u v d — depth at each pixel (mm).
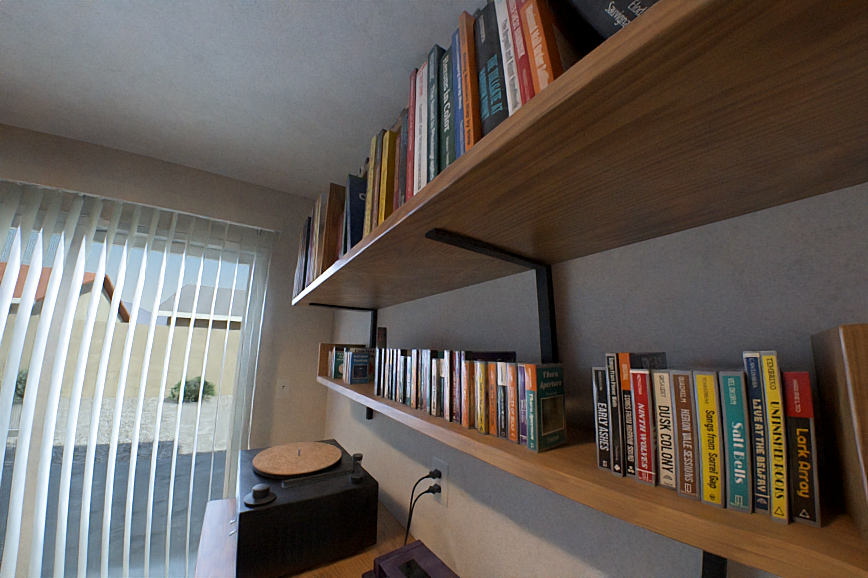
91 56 825
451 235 397
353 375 931
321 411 1699
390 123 1216
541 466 286
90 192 1125
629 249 419
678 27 119
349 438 1327
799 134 168
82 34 746
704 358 323
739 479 173
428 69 429
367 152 1410
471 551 602
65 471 968
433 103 400
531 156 232
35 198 1042
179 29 782
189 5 716
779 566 127
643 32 131
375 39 851
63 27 713
